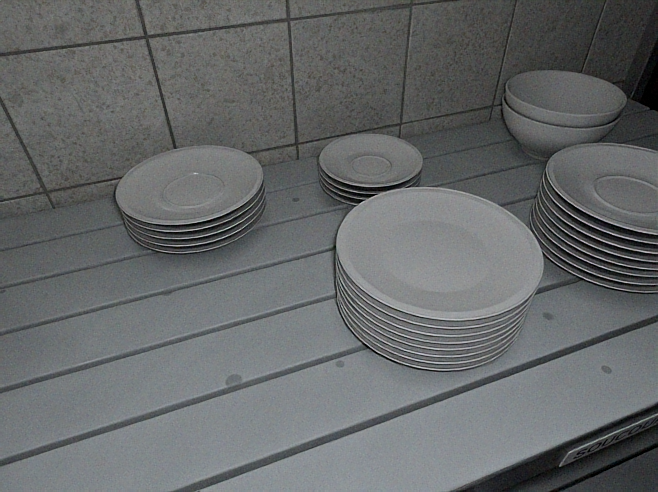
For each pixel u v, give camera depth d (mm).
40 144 502
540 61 668
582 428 326
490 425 329
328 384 357
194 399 352
